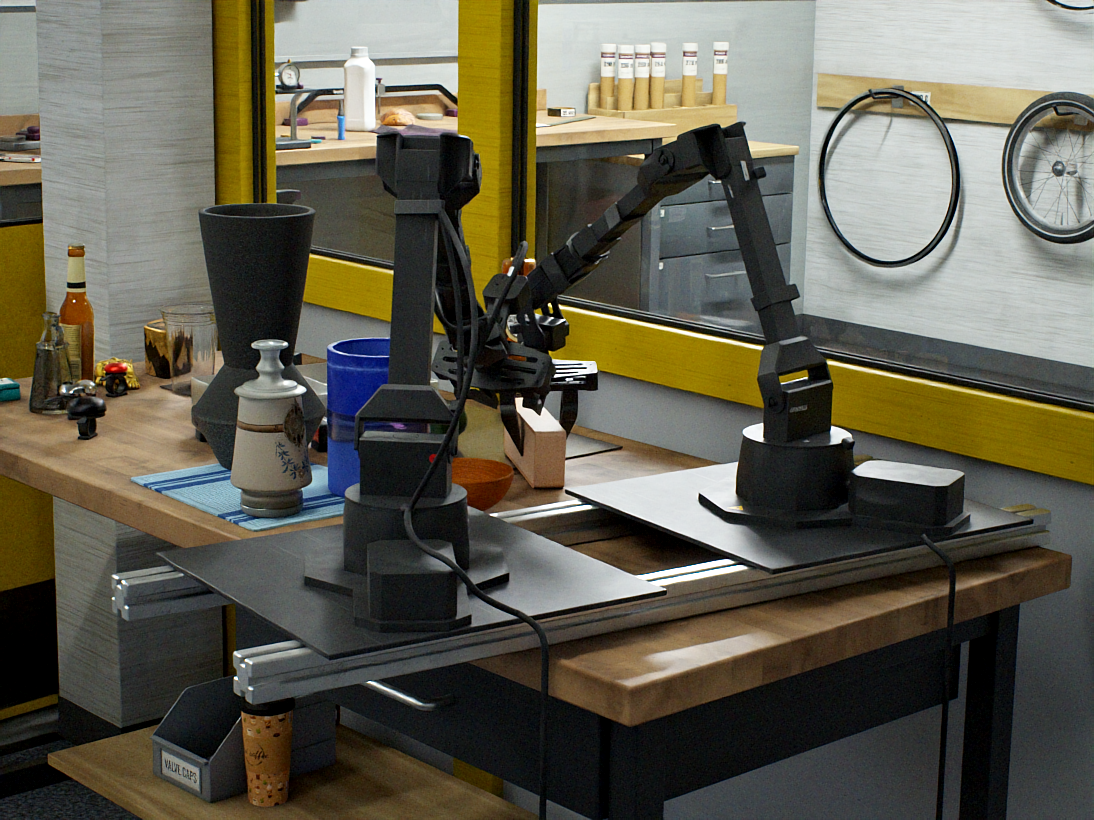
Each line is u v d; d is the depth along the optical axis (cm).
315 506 261.5
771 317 245.3
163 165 374.3
